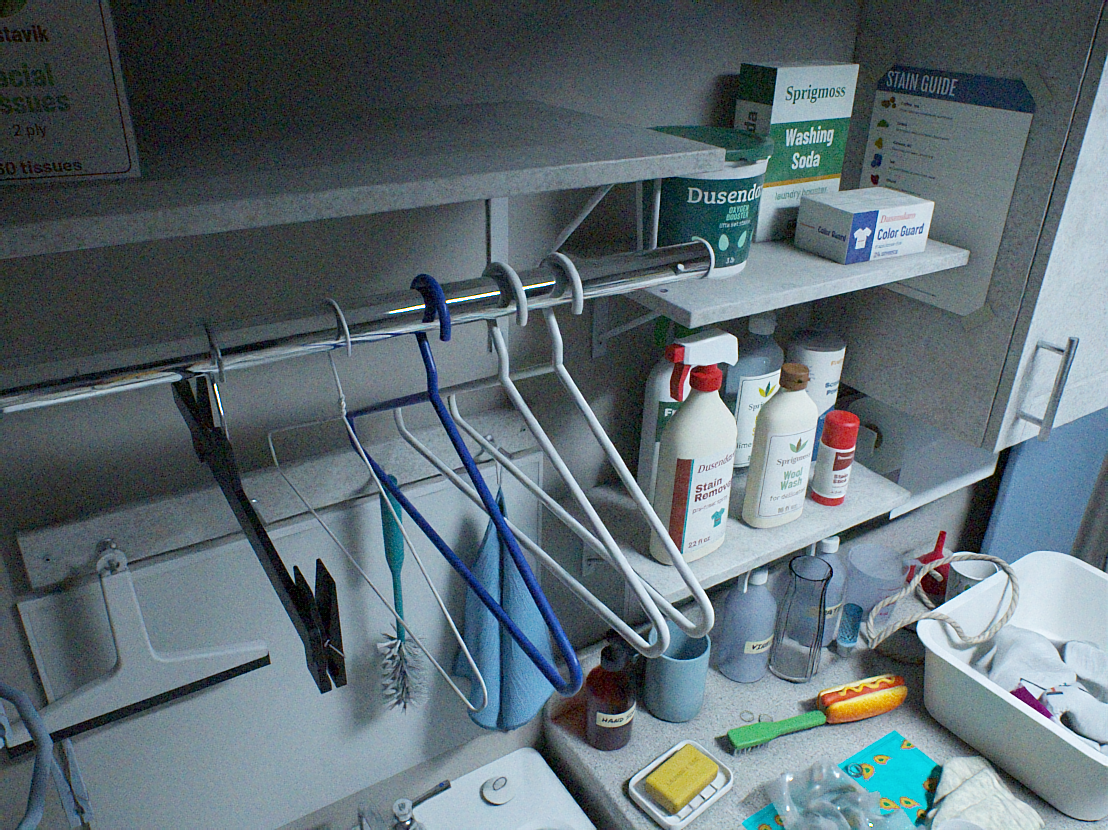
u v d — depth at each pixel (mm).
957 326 1109
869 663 1458
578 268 670
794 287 917
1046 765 1194
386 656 1048
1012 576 1433
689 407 981
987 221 1041
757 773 1253
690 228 899
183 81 742
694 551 1048
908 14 1069
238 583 959
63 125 529
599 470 1203
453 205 924
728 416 1000
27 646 865
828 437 1139
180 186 540
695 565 1053
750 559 1067
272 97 785
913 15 1063
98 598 879
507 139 711
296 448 939
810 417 1067
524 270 655
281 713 1065
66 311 764
